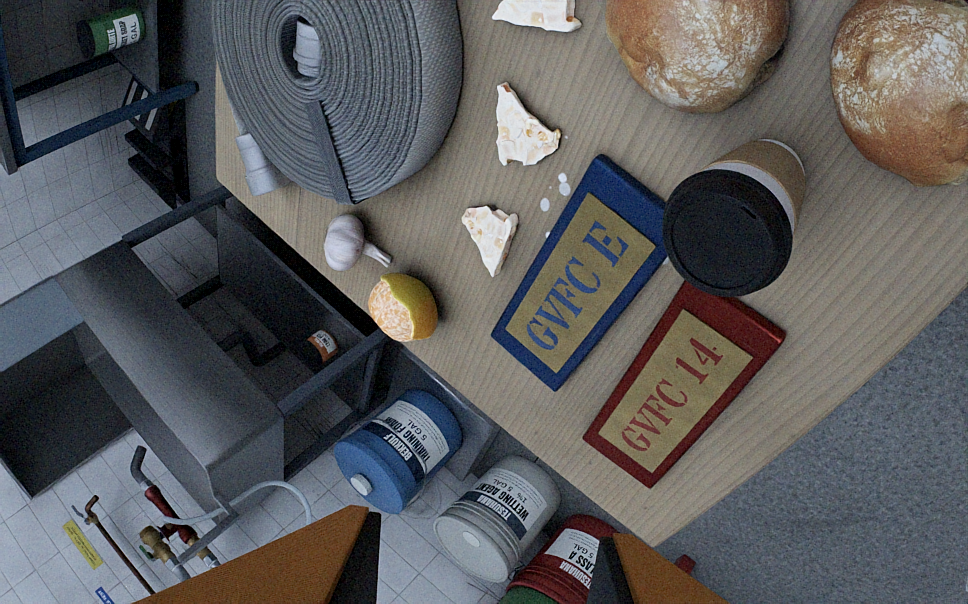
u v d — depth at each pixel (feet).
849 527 4.579
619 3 1.018
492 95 1.489
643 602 0.229
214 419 5.331
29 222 7.930
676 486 1.764
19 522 5.528
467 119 1.573
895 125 0.807
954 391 3.522
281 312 7.466
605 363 1.700
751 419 1.483
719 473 1.635
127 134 8.230
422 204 1.834
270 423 5.521
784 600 5.464
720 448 1.591
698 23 0.924
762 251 0.891
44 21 6.269
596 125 1.360
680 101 1.046
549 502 6.636
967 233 0.962
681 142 1.256
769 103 1.100
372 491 6.341
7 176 7.144
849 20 0.844
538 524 6.484
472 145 1.607
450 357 2.125
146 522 6.099
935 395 3.629
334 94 1.604
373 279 2.178
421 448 6.288
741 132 1.164
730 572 5.748
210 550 6.145
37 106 6.949
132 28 6.235
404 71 1.408
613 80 1.279
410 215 1.891
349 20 1.443
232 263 7.702
